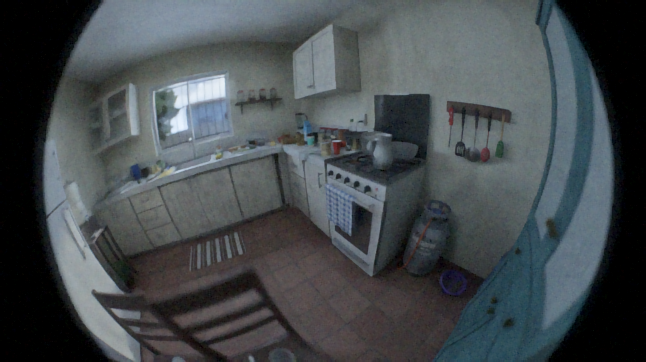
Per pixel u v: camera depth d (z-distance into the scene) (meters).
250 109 2.053
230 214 1.741
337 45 1.167
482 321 0.279
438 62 0.801
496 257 0.698
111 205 0.673
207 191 1.512
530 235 0.268
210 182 1.515
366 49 1.240
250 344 0.613
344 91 1.507
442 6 0.536
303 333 0.750
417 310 0.810
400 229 1.146
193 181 1.390
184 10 0.525
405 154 1.000
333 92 1.560
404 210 1.079
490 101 0.609
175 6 0.406
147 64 0.867
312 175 1.520
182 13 0.547
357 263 1.250
